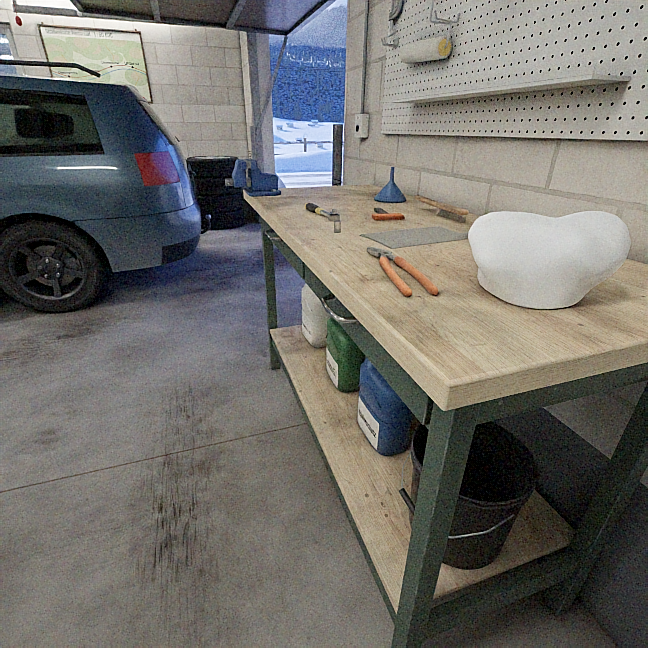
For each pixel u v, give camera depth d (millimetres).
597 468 928
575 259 527
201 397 1807
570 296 557
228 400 1786
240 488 1351
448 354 451
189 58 4512
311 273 1029
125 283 3126
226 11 3562
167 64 4471
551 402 636
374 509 1002
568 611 1010
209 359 2104
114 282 3145
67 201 2318
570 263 531
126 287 3047
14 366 2034
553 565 891
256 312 2643
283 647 938
